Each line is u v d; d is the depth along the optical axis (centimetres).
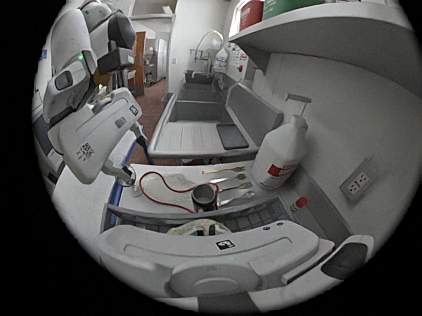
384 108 12.2
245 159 88.7
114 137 10.8
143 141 18.4
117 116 13.0
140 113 20.2
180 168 39.8
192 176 38.1
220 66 141.9
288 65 48.8
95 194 16.1
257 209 28.6
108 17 9.4
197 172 40.3
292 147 30.2
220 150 54.7
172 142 55.1
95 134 7.5
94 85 8.2
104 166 7.5
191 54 188.0
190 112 114.9
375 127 14.8
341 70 25.0
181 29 159.3
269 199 25.6
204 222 11.9
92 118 7.8
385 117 11.8
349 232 9.6
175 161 136.0
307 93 39.6
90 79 7.0
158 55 375.4
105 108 10.9
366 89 17.5
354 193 14.4
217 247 5.6
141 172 31.8
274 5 23.0
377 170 11.2
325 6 8.7
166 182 32.5
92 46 8.2
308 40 22.2
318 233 18.6
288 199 34.0
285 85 51.5
